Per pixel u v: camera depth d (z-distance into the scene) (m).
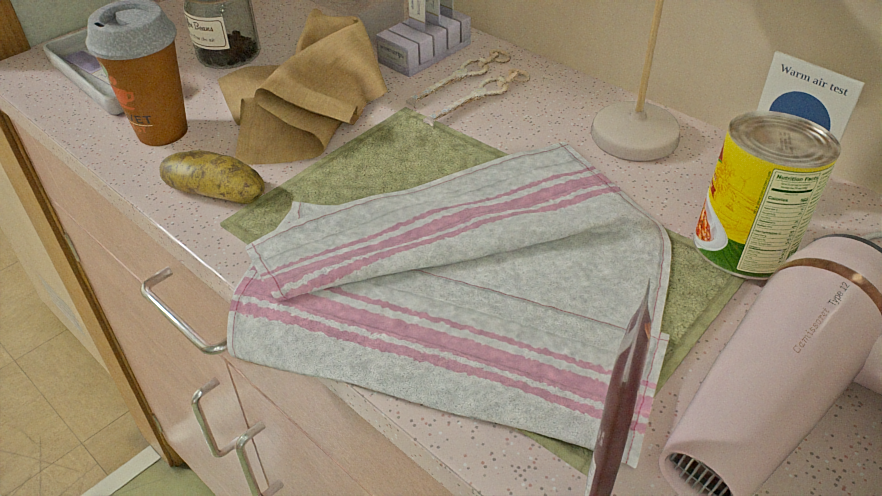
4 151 0.957
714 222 0.562
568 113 0.749
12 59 0.855
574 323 0.533
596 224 0.591
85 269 1.050
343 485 0.699
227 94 0.783
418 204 0.629
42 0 0.867
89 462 1.433
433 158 0.690
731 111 0.706
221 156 0.649
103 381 1.574
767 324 0.456
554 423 0.466
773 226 0.534
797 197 0.519
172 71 0.684
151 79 0.669
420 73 0.812
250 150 0.702
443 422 0.486
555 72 0.808
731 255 0.560
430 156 0.692
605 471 0.366
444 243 0.580
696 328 0.533
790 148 0.524
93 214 0.844
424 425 0.485
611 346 0.517
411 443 0.483
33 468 1.426
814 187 0.517
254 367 0.704
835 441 0.469
